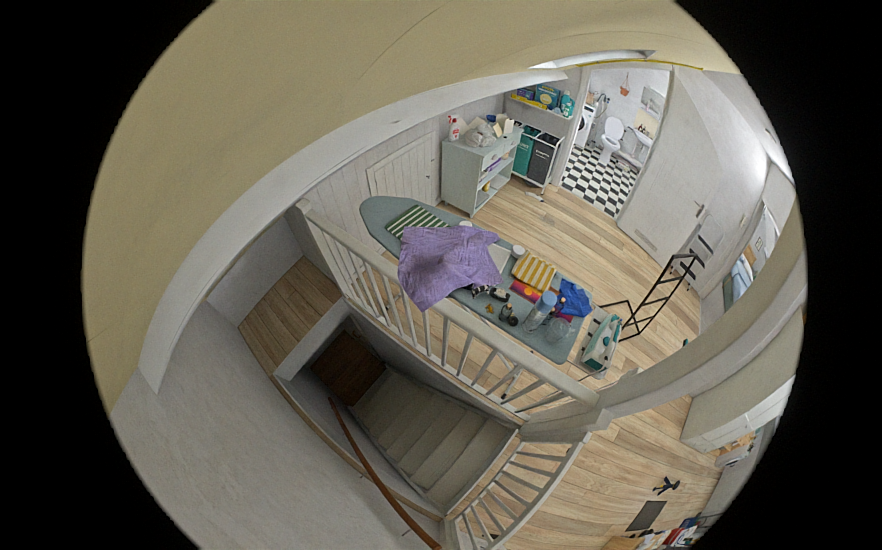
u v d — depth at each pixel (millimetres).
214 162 204
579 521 996
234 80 93
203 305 1242
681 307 2009
